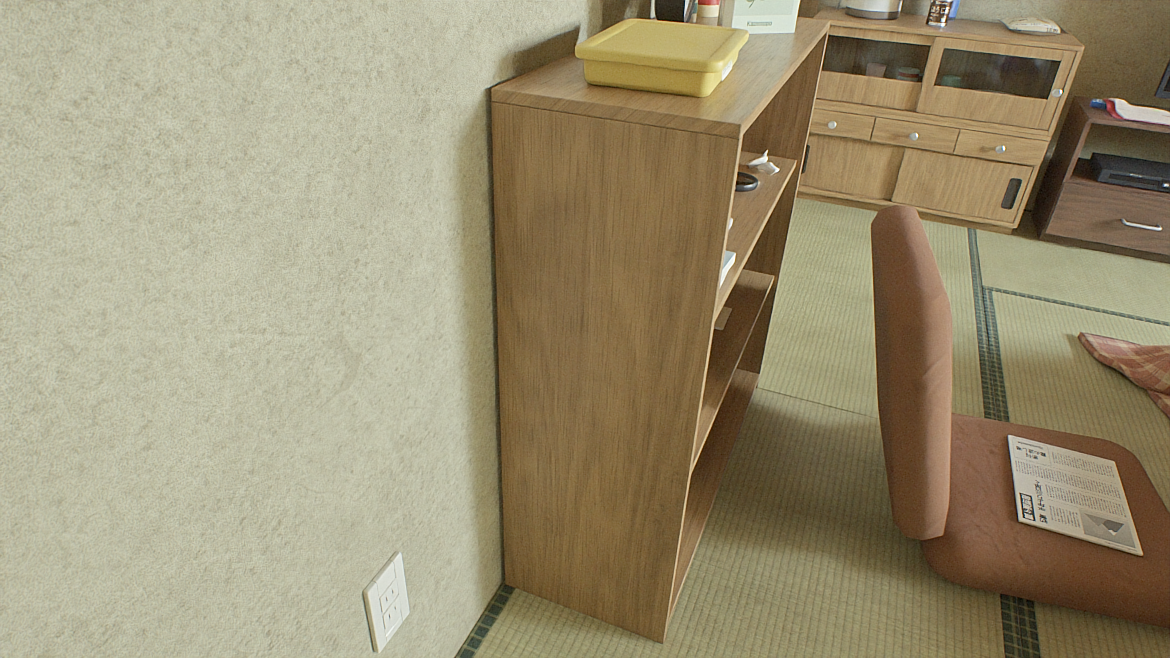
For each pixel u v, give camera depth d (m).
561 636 1.234
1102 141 2.798
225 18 0.510
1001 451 1.538
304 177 0.620
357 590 0.860
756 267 1.706
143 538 0.549
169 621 0.593
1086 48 2.680
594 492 1.117
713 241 0.842
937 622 1.282
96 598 0.522
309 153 0.619
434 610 1.079
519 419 1.105
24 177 0.411
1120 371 1.946
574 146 0.854
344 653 0.865
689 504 1.445
